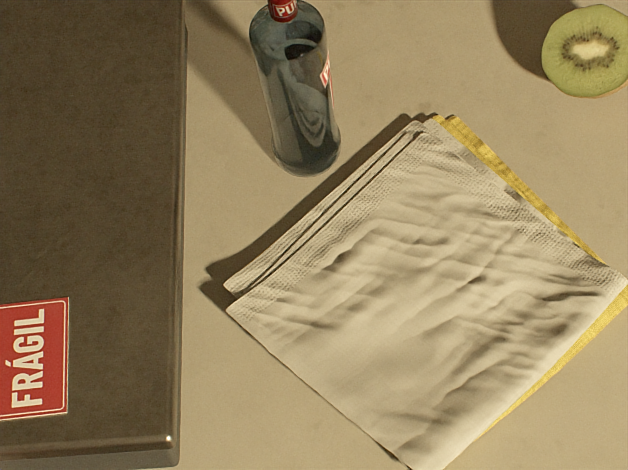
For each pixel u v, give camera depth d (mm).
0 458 708
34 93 800
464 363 768
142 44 813
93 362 722
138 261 748
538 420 760
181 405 773
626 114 848
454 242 802
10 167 778
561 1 888
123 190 769
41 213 764
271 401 772
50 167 777
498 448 754
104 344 727
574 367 774
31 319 733
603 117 847
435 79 865
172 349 725
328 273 797
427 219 810
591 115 848
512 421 761
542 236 802
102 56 810
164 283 741
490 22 883
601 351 778
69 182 772
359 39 881
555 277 789
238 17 892
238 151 846
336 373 764
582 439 755
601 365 774
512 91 858
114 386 716
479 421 744
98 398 713
